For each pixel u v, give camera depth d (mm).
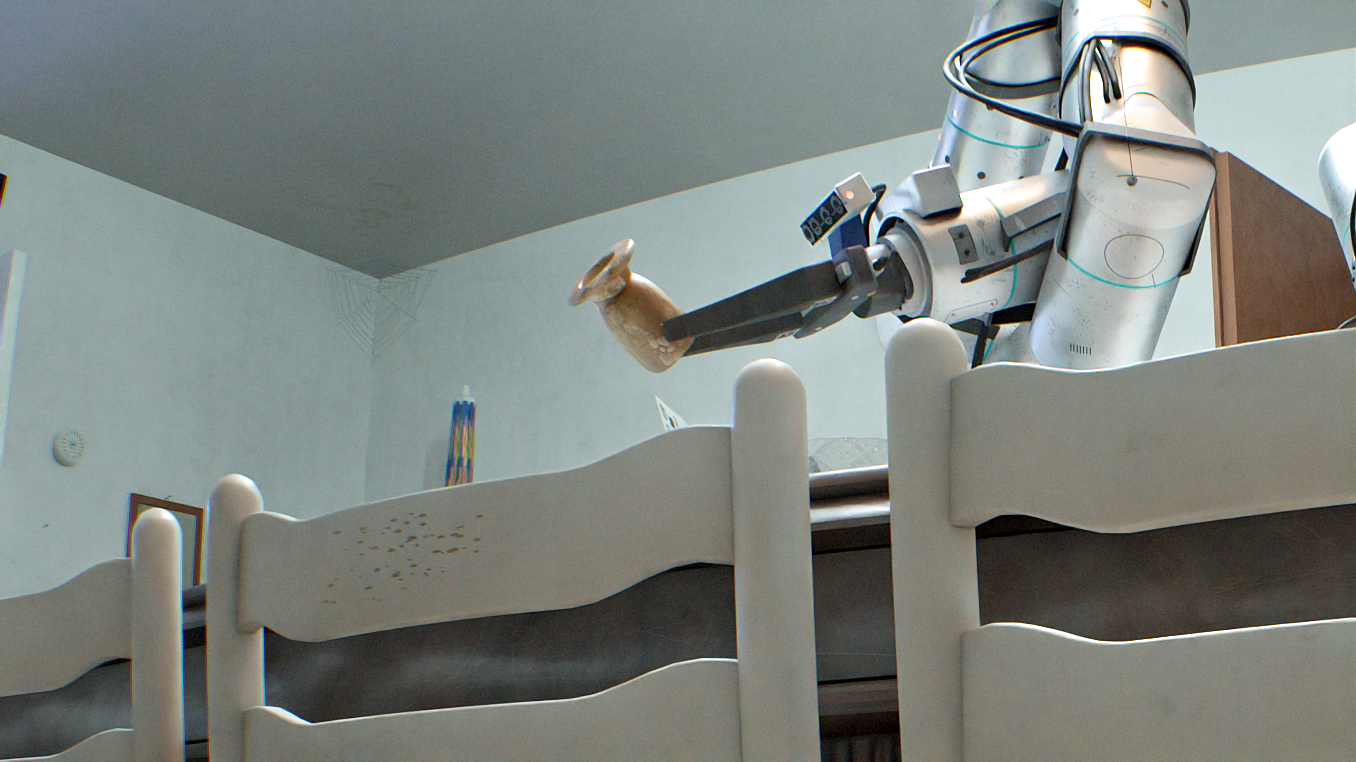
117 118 4021
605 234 5229
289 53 3878
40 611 955
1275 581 796
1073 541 847
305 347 5217
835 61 4380
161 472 4603
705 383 5038
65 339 4226
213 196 4653
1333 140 1592
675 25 4080
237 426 4917
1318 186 4474
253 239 4972
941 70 4489
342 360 5389
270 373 5060
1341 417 646
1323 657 647
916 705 726
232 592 881
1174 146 1264
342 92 4151
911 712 728
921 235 1324
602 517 783
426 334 5455
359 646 959
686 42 4179
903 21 4192
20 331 4062
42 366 4145
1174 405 673
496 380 5322
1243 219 3703
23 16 3397
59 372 4207
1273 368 657
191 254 4709
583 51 4151
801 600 776
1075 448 693
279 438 5099
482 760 787
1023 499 705
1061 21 1471
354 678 948
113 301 4403
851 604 858
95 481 4346
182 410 4688
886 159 4908
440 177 4805
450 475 4873
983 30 1567
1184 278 4571
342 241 5179
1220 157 3678
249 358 4968
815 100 4605
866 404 4848
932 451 730
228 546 881
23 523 4080
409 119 4385
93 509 4337
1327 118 4483
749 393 773
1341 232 1559
